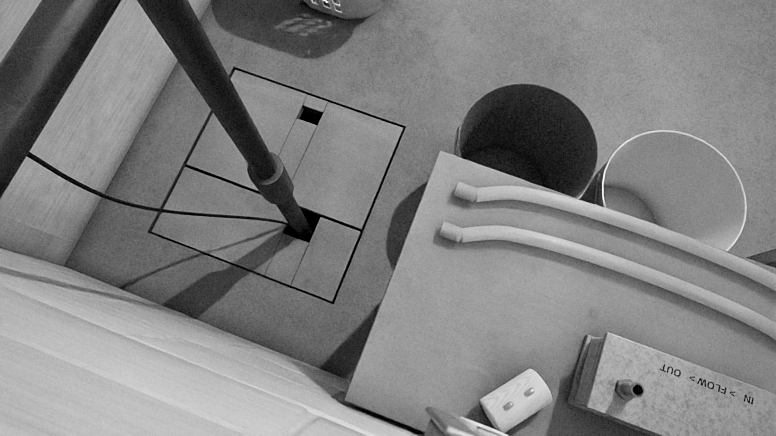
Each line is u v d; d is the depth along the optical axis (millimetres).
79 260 1314
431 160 1393
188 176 1378
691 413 598
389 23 1502
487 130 1294
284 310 1286
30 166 1094
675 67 1473
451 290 703
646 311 698
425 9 1516
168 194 1369
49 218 1202
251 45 1480
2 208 1064
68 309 552
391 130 1418
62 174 771
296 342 1266
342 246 1333
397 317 693
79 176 1248
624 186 1354
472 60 1473
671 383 607
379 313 694
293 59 1469
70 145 1183
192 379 427
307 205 1360
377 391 668
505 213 732
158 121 1416
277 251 1328
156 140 1401
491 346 684
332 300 1297
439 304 698
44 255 1230
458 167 749
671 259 716
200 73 593
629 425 652
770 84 1461
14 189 1076
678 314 697
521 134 1311
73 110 1154
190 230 1340
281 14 1507
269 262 1320
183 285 1300
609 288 705
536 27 1503
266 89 1447
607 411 598
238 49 1476
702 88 1456
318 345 1265
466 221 728
